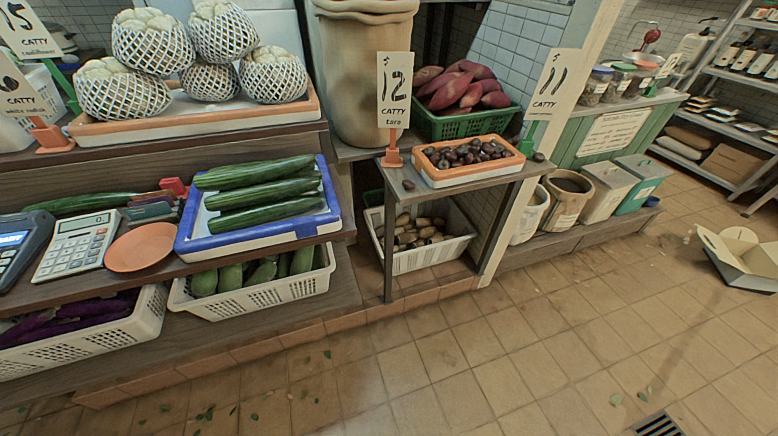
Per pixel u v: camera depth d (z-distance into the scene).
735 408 1.187
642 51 2.684
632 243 1.866
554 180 1.572
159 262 0.599
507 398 1.198
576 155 1.623
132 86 0.669
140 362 0.800
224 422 1.118
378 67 0.691
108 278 0.567
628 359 1.324
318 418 1.133
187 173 0.766
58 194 0.696
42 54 0.669
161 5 1.099
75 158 0.660
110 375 0.775
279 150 0.809
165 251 0.617
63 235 0.623
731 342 1.393
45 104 0.602
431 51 1.510
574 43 0.770
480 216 1.392
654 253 1.806
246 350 1.207
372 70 0.750
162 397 1.175
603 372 1.280
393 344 1.353
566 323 1.448
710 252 1.774
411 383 1.232
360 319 1.364
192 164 0.755
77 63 1.716
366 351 1.327
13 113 0.598
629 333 1.416
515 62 0.980
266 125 0.763
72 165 0.665
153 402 1.162
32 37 0.645
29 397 0.733
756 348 1.374
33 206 0.665
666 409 1.180
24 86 0.573
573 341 1.381
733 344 1.386
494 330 1.414
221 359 1.188
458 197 1.562
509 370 1.279
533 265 1.716
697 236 1.925
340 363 1.286
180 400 1.169
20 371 0.747
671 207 2.146
